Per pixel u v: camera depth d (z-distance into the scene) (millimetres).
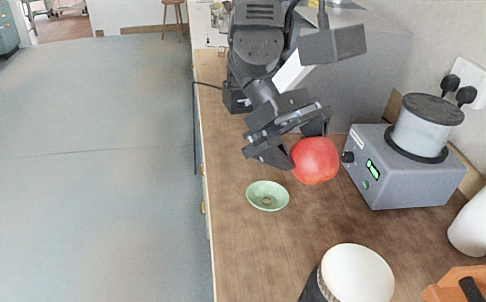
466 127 611
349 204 616
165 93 2969
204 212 1685
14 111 2991
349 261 387
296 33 847
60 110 2894
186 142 2370
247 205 627
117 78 3316
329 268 382
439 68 669
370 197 584
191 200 1948
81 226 1855
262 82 382
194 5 1935
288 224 589
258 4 311
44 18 6148
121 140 2443
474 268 398
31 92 3281
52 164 2297
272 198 632
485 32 528
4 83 3585
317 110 393
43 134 2611
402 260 517
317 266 420
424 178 526
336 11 707
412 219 579
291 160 386
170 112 2700
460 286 410
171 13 4342
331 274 376
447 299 416
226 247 562
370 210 602
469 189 602
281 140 383
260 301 487
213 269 536
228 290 504
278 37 321
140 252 1706
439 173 517
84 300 1525
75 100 3016
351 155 628
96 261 1680
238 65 359
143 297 1524
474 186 587
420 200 570
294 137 783
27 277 1628
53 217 1920
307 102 386
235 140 781
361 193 618
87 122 2683
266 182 640
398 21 795
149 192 2017
